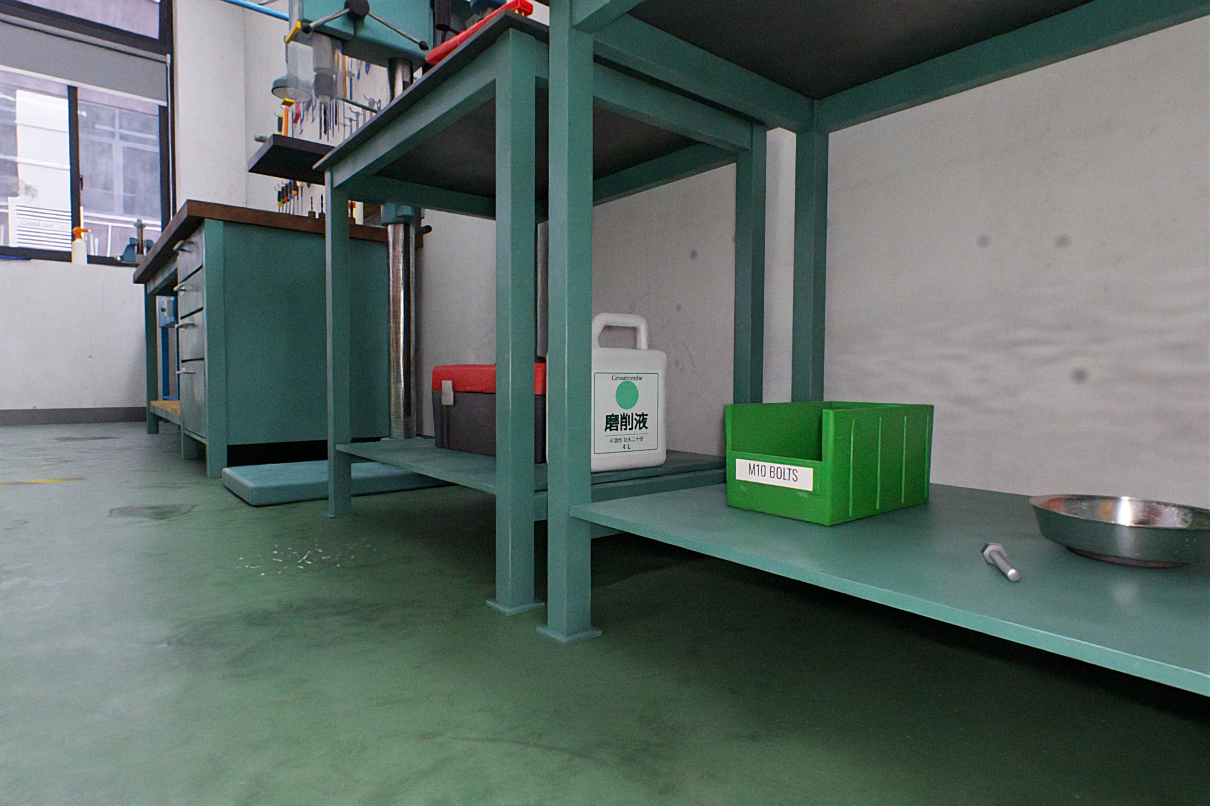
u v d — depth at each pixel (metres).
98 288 4.273
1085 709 0.658
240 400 2.120
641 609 0.931
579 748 0.583
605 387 1.079
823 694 0.685
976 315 0.985
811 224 1.118
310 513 1.556
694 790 0.525
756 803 0.509
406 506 1.646
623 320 1.154
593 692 0.686
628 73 1.017
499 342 0.921
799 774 0.547
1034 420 0.929
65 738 0.594
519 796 0.516
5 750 0.574
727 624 0.877
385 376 2.415
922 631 0.857
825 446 0.703
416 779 0.537
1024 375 0.938
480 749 0.580
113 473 2.152
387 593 0.992
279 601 0.954
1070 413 0.896
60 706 0.650
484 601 0.960
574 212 0.800
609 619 0.892
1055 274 0.906
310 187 3.499
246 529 1.392
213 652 0.778
